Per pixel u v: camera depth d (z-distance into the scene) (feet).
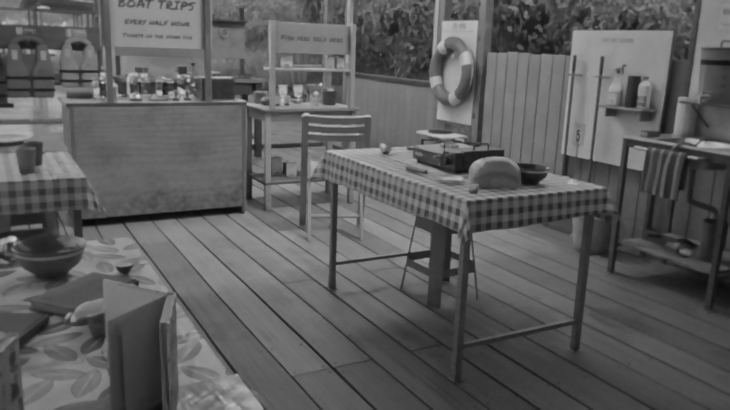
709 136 13.076
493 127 18.995
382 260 13.728
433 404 8.295
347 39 17.466
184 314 4.525
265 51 84.380
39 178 8.538
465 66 19.065
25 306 4.555
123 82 22.364
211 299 11.357
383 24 53.120
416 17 52.772
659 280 13.141
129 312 3.165
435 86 20.384
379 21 58.705
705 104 12.103
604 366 9.460
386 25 51.572
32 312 4.463
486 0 18.638
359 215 15.096
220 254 13.741
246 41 92.053
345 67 17.962
